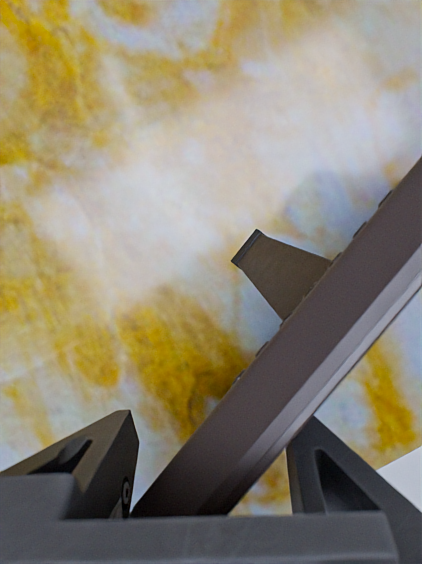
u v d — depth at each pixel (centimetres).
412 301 23.2
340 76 22.0
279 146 22.5
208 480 10.5
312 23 21.8
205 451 10.9
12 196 23.1
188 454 11.2
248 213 22.9
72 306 23.7
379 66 21.9
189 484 10.8
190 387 24.0
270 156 22.6
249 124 22.4
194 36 22.0
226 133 22.5
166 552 7.1
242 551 7.0
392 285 9.7
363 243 10.5
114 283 23.5
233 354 23.7
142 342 23.8
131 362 23.9
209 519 7.5
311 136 22.4
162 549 7.1
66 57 22.3
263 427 10.2
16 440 24.5
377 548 6.9
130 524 7.5
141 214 23.0
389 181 22.5
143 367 23.9
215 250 23.1
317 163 22.5
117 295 23.5
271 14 21.8
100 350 23.9
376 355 23.5
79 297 23.6
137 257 23.3
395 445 24.0
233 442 10.5
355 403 23.8
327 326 10.2
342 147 22.4
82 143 22.7
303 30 21.9
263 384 10.7
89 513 9.1
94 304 23.6
